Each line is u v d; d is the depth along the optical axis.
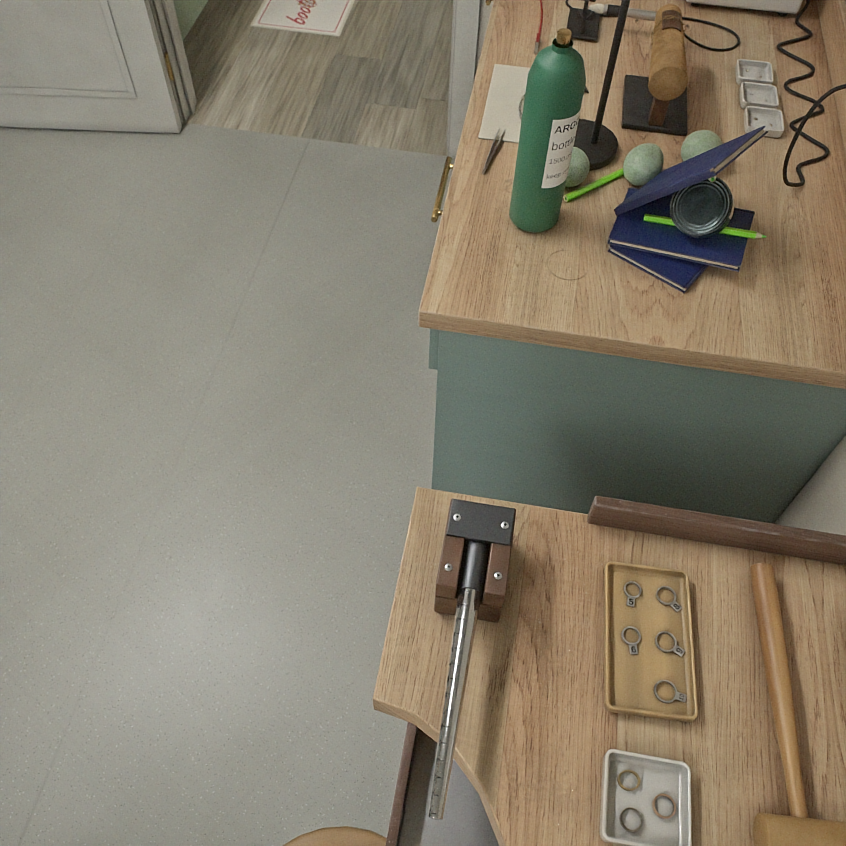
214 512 1.955
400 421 2.117
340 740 1.663
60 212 2.542
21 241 2.466
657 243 1.176
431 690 0.812
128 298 2.342
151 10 2.450
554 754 0.780
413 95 2.928
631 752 0.766
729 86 1.447
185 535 1.919
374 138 2.783
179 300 2.342
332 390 2.169
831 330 1.123
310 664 1.751
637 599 0.868
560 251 1.201
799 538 0.868
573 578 0.884
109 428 2.086
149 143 2.744
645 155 1.244
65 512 1.947
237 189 2.620
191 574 1.863
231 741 1.658
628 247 1.187
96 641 1.770
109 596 1.829
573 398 1.244
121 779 1.613
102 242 2.470
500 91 1.420
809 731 0.797
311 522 1.945
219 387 2.168
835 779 0.772
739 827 0.747
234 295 2.357
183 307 2.327
